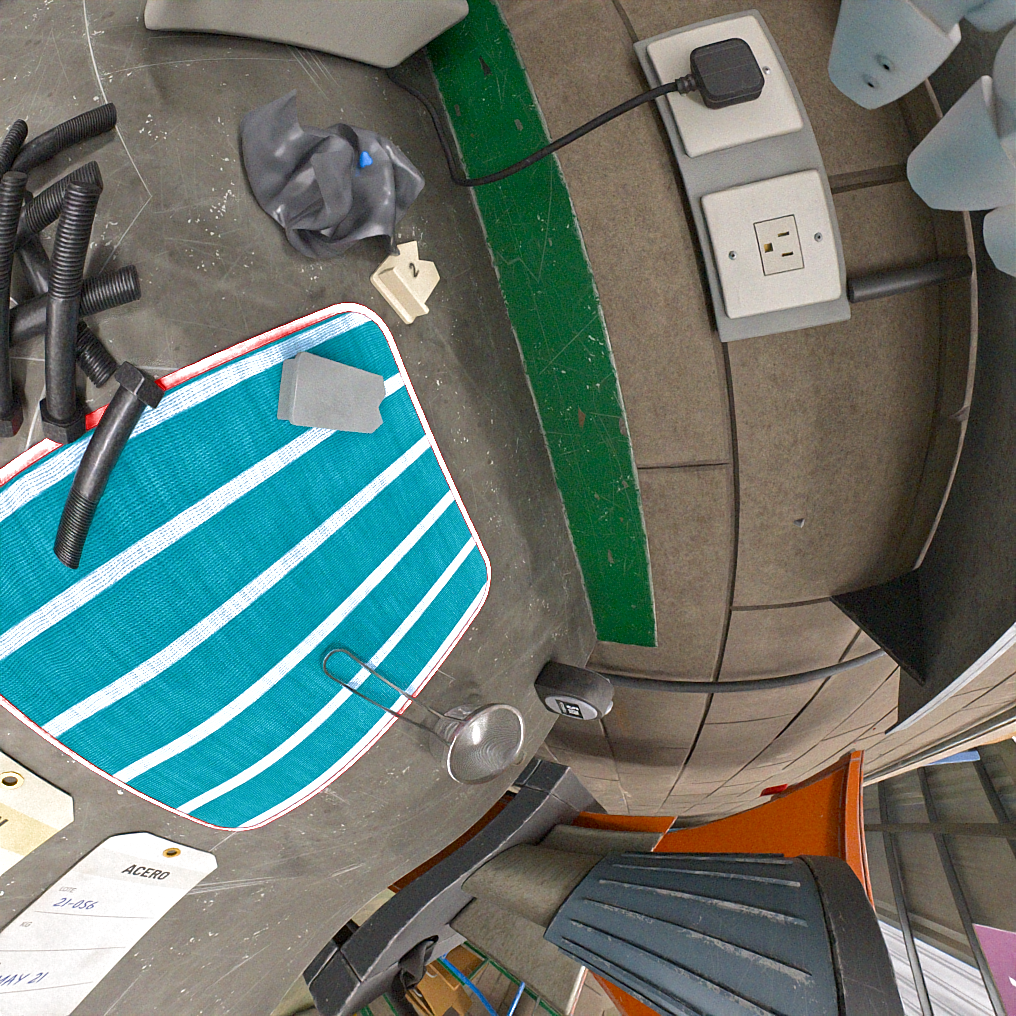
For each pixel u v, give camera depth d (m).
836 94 0.150
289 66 0.173
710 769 0.371
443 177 0.278
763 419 0.242
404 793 0.123
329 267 0.186
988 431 0.074
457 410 0.249
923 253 0.140
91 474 0.074
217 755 0.060
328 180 0.136
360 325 0.193
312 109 0.186
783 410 0.232
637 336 0.284
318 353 0.170
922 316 0.150
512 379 0.310
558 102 0.262
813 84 0.159
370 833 0.076
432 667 0.180
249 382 0.140
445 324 0.254
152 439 0.104
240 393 0.136
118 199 0.102
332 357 0.176
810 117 0.169
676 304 0.261
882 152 0.143
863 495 0.198
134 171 0.107
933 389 0.149
